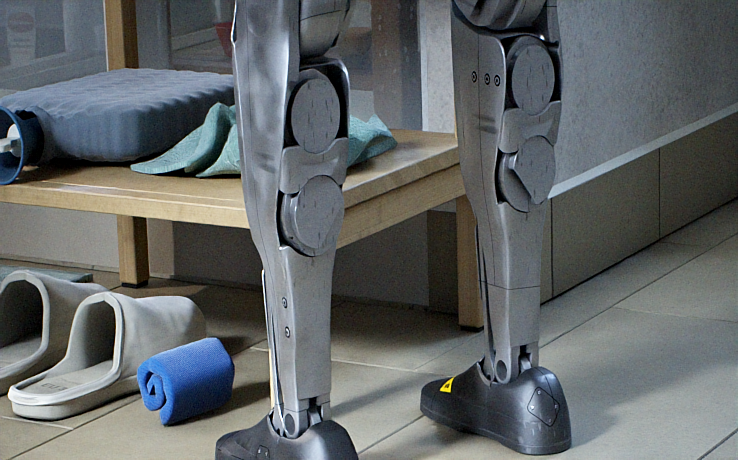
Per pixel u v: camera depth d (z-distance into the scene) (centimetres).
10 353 236.3
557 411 204.4
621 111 270.0
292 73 184.8
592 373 228.1
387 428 213.5
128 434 214.8
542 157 202.2
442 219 249.2
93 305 228.3
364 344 241.4
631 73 271.5
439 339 242.2
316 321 192.6
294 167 186.6
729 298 253.7
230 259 266.9
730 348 234.7
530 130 200.7
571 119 258.3
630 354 234.0
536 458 203.5
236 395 225.5
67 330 237.5
